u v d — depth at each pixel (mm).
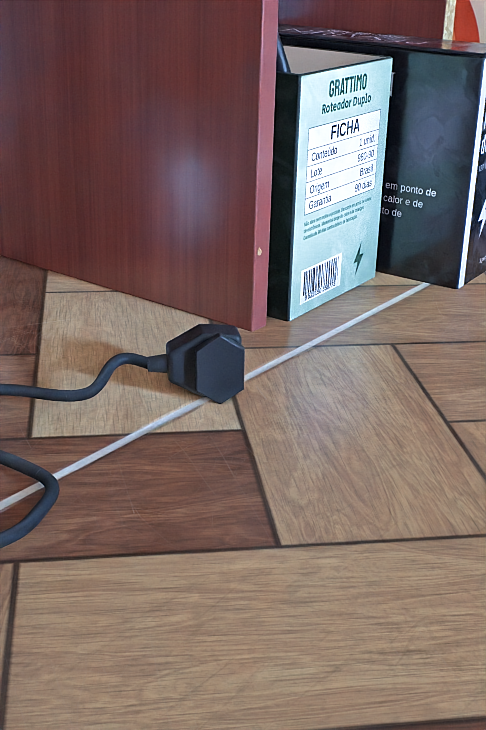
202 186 625
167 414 531
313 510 450
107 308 667
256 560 414
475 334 644
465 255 714
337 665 358
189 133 618
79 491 459
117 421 522
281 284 647
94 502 451
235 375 537
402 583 403
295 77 596
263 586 399
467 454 501
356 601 392
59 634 369
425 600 394
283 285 646
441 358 608
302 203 630
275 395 555
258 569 409
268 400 549
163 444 501
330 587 399
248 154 597
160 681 348
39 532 428
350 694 345
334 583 402
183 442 504
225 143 605
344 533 434
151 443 502
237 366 535
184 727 329
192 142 619
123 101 642
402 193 718
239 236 619
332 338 631
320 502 456
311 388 565
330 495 462
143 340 620
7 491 457
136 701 339
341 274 695
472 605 392
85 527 433
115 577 401
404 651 366
